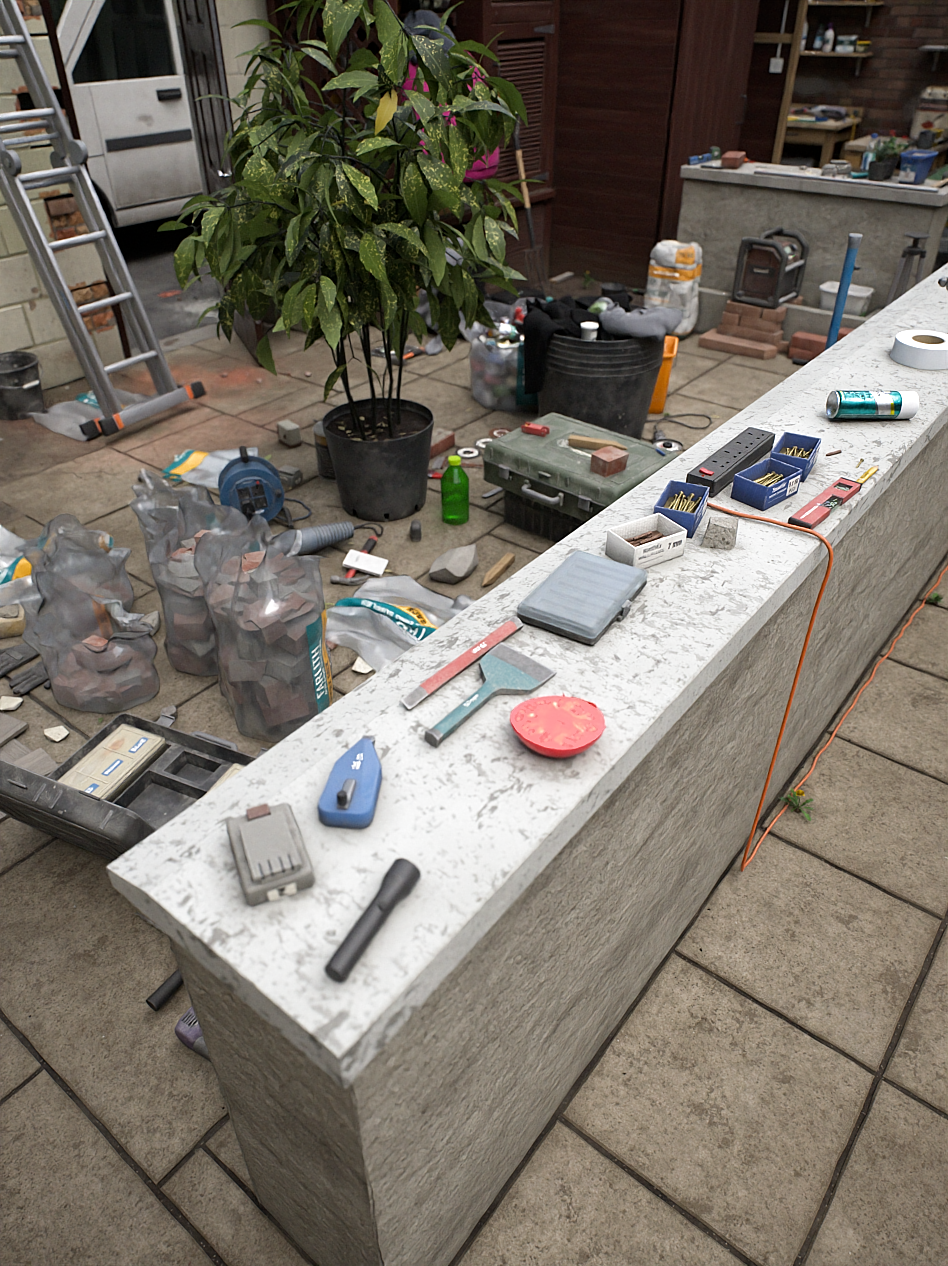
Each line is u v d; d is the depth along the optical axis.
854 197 4.864
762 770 2.104
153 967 1.977
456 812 1.077
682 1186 1.610
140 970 1.971
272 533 3.541
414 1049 1.053
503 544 3.456
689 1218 1.573
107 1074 1.784
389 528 3.563
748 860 2.190
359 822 1.045
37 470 4.016
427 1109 1.163
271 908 0.967
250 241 2.992
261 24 2.938
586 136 5.829
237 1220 1.570
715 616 1.404
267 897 0.967
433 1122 1.199
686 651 1.331
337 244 2.622
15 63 4.146
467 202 2.802
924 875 2.162
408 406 3.693
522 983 1.281
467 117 2.984
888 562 2.425
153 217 6.877
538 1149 1.664
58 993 1.928
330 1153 1.149
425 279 2.826
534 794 1.100
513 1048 1.361
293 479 3.838
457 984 1.088
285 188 2.824
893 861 2.196
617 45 5.441
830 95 8.056
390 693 1.270
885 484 1.855
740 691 1.664
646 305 5.348
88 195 4.094
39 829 2.151
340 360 3.381
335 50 2.521
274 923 0.952
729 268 5.470
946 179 4.741
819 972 1.953
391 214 2.785
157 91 6.546
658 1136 1.681
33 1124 1.706
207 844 1.042
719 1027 1.854
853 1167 1.633
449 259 5.160
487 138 2.862
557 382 3.870
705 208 5.392
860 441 1.930
